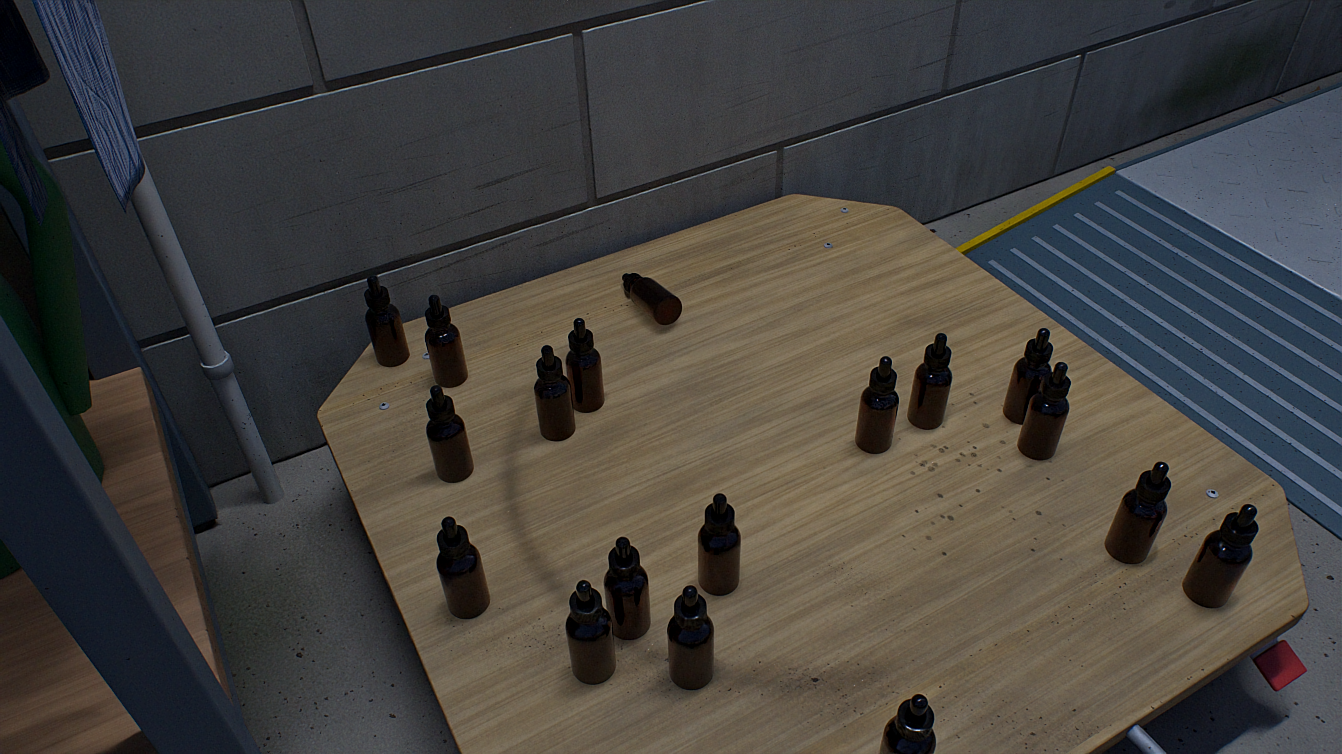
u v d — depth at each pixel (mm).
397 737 855
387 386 980
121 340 864
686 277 1103
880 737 697
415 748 848
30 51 593
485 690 731
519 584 801
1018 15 1267
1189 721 851
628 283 1064
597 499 866
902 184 1344
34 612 694
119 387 867
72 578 489
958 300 1062
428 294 1067
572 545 829
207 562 1000
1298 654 897
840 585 793
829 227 1171
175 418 1003
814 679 732
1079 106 1436
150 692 558
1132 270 1284
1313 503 1018
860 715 710
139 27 786
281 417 1065
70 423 736
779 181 1232
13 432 431
